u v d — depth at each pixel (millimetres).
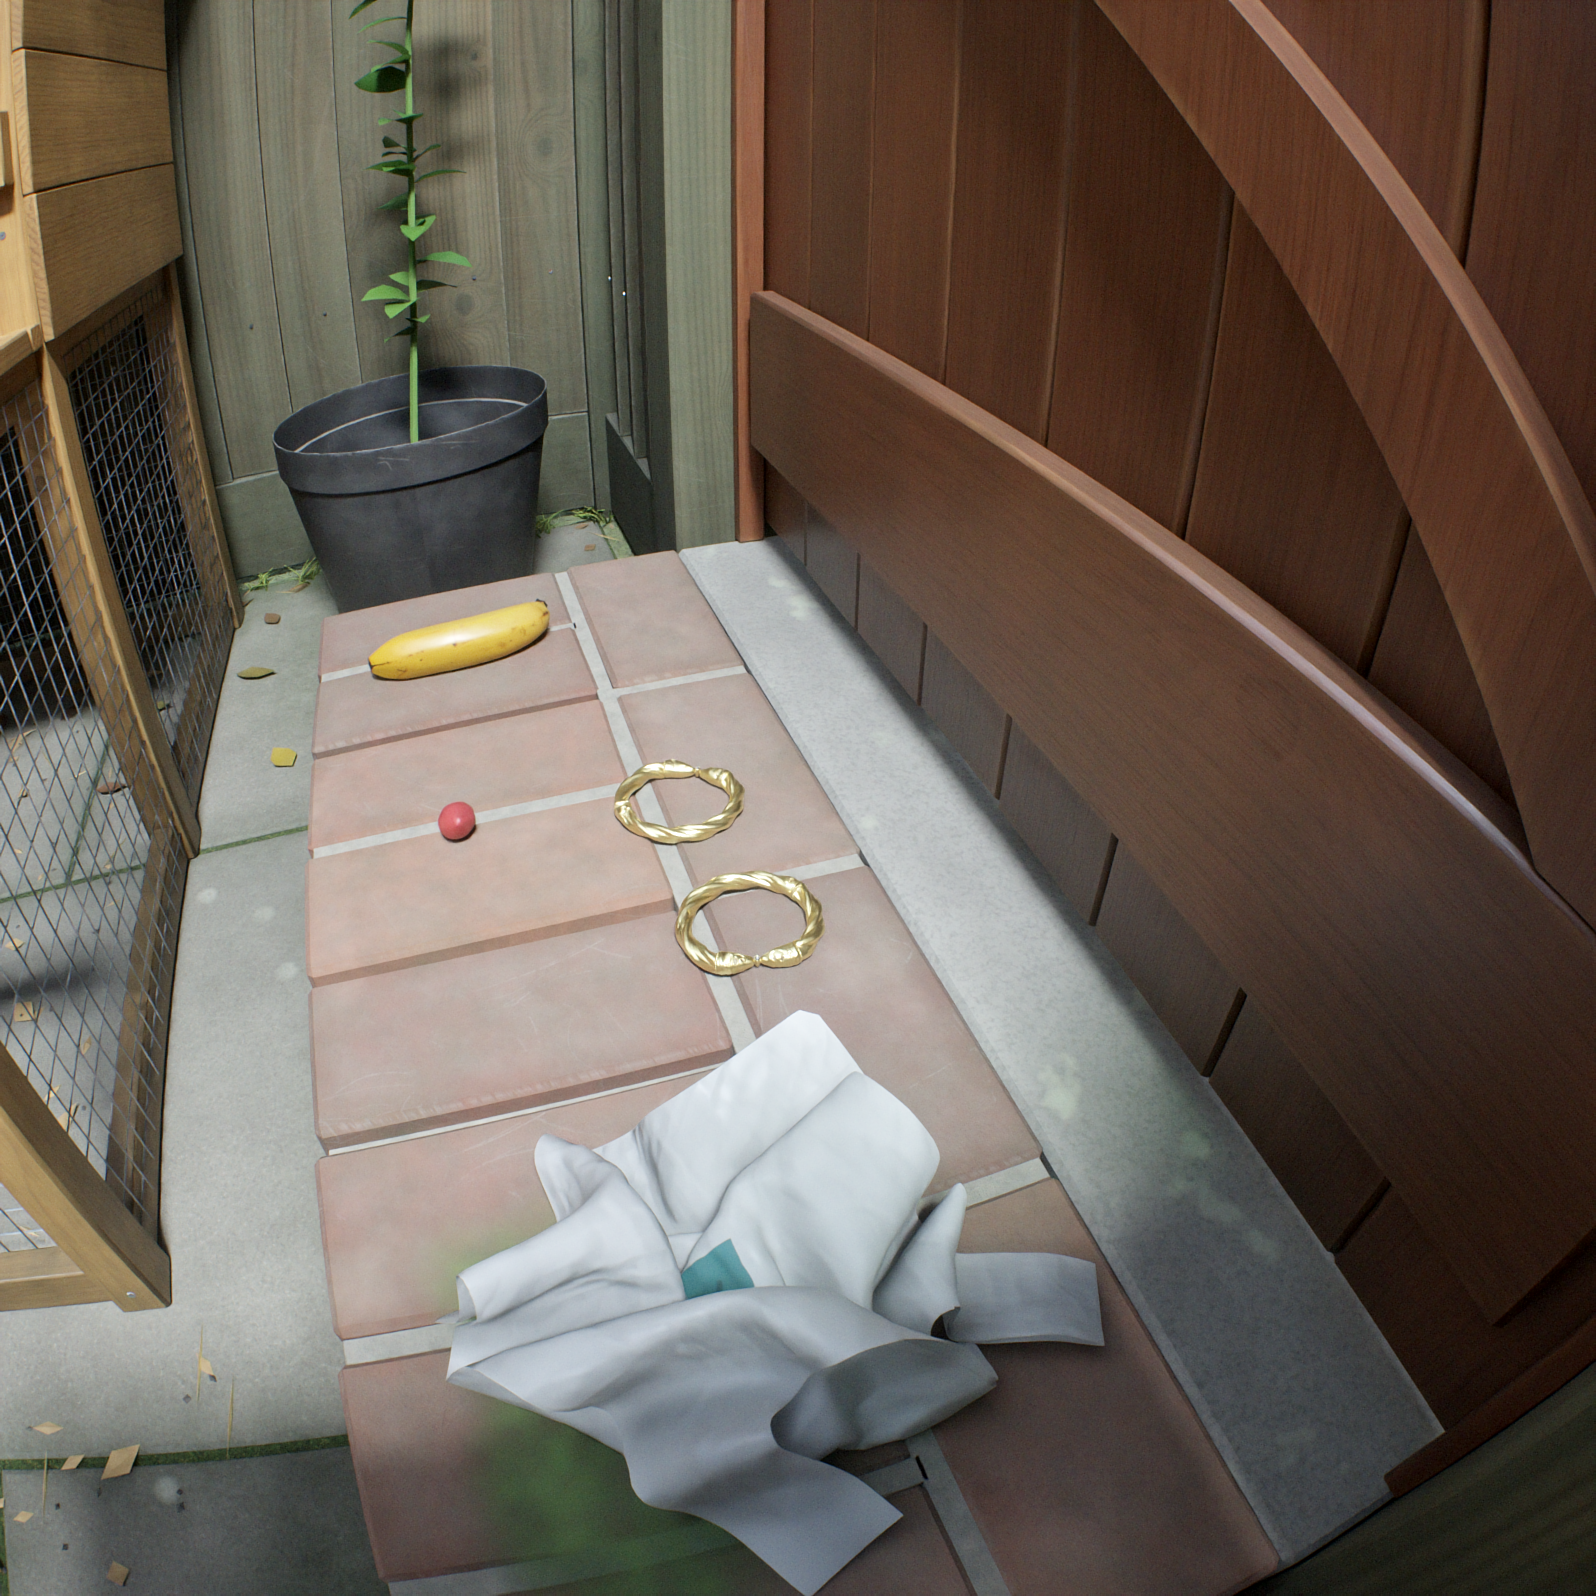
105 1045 679
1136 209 368
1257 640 350
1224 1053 452
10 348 485
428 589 1016
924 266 552
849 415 656
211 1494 432
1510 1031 263
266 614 1199
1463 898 277
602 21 970
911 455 585
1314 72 247
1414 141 229
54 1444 431
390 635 827
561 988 538
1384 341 254
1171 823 427
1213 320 352
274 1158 620
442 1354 378
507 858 616
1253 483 358
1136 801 450
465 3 913
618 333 1142
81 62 509
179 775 850
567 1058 503
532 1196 441
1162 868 440
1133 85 338
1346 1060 342
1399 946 308
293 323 1103
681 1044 512
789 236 733
